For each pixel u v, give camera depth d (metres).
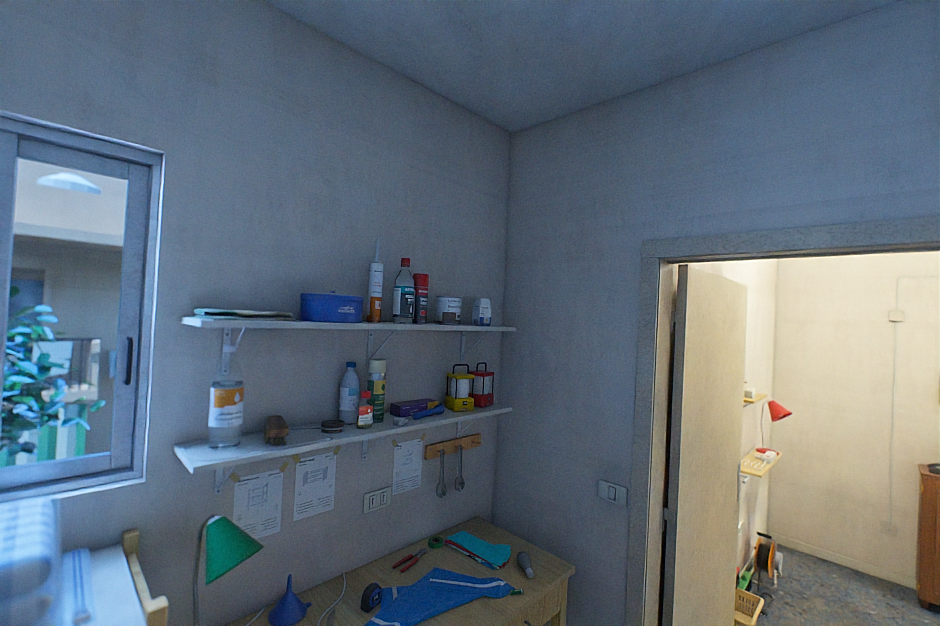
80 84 1.034
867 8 1.232
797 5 1.236
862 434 3.325
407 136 1.734
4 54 0.944
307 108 1.437
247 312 1.182
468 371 1.830
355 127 1.566
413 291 1.583
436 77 1.714
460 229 1.960
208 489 1.254
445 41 1.484
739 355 2.342
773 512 3.702
